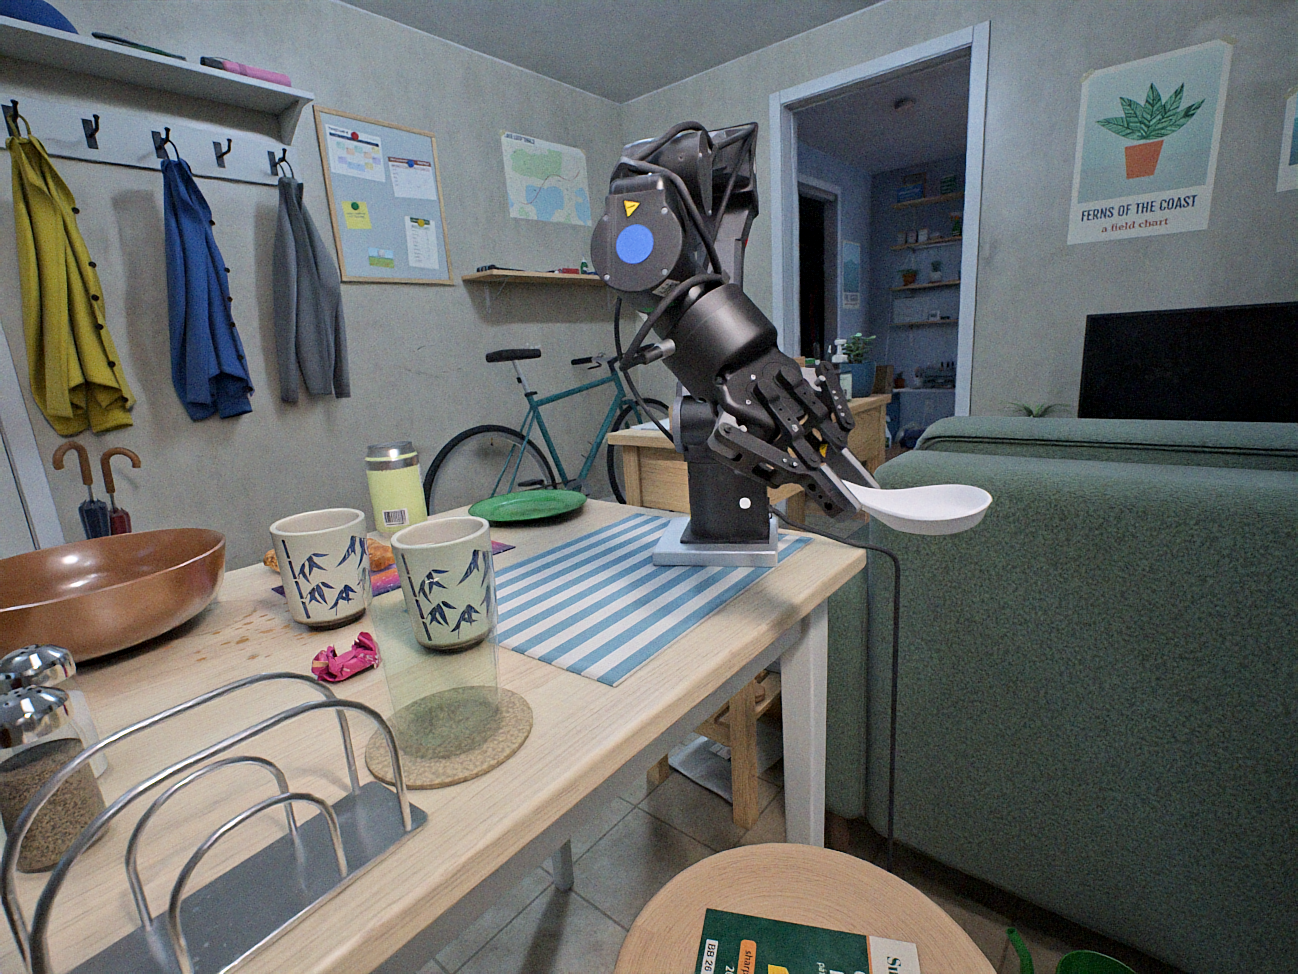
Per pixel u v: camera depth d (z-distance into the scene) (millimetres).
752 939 539
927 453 947
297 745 388
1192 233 2137
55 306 1681
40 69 1746
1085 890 837
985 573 835
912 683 930
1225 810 718
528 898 1130
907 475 884
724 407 409
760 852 631
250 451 2240
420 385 2725
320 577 526
